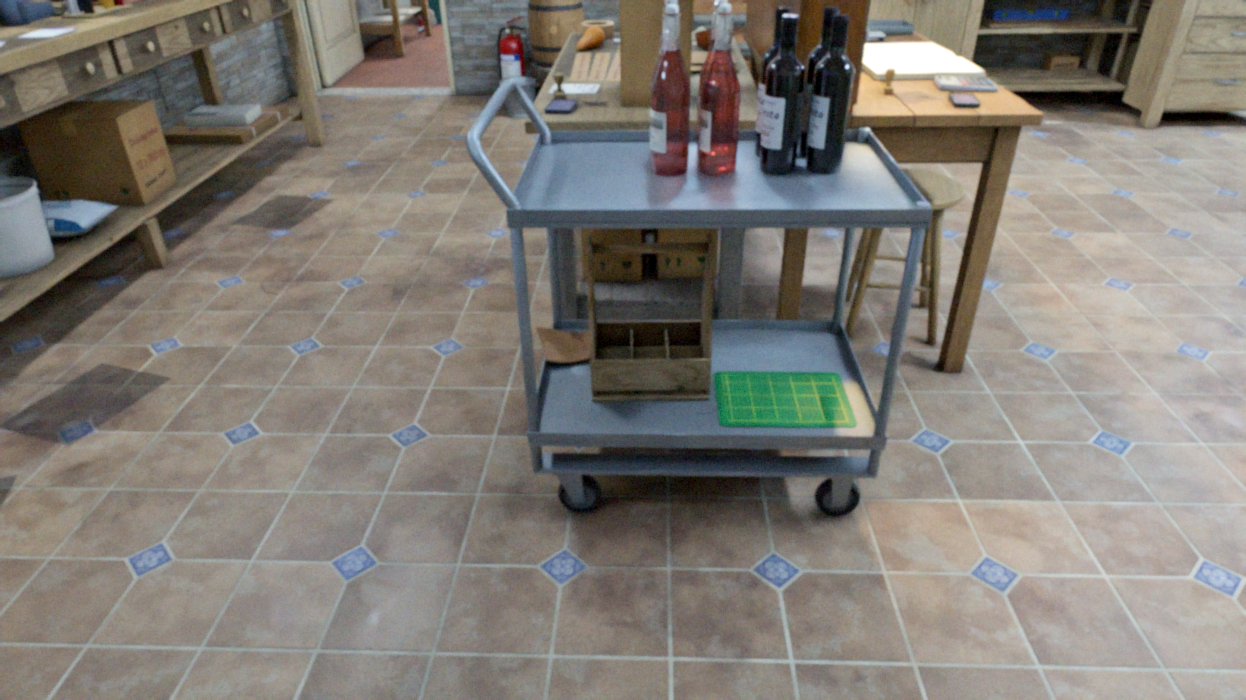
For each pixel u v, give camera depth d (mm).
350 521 1825
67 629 1576
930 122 1913
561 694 1435
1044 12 4724
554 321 2092
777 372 1919
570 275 2205
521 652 1513
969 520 1796
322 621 1583
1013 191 3559
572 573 1680
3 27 2546
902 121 1913
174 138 3689
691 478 1933
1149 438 2036
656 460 1770
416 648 1524
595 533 1779
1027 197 3494
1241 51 4126
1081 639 1517
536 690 1442
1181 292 2712
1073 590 1619
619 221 1437
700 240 2312
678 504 1855
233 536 1790
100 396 2279
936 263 2335
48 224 2680
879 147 1726
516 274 1504
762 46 2444
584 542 1756
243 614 1601
